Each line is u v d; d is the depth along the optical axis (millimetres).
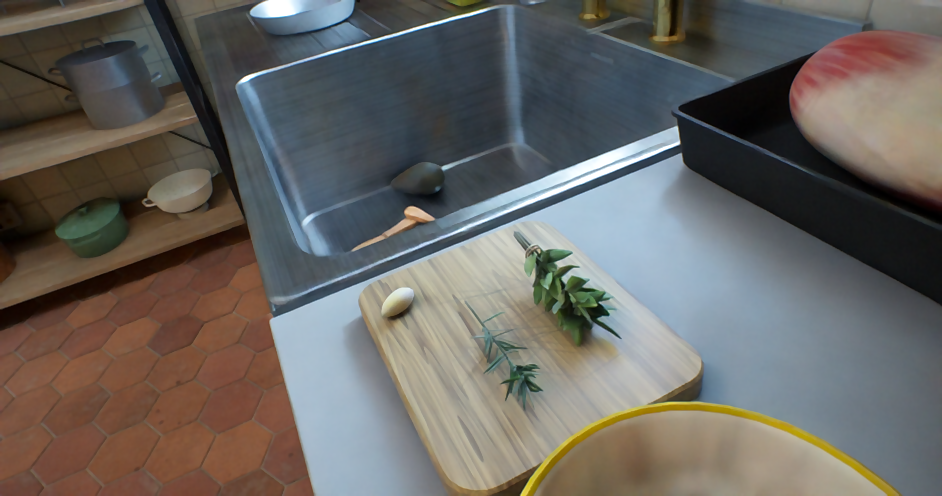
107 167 2238
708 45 777
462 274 422
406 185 1127
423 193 1125
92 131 1865
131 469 1421
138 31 2058
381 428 345
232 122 802
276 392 1560
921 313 355
